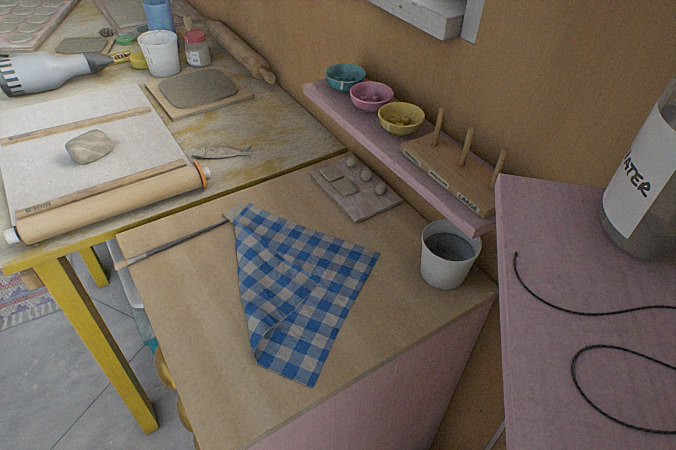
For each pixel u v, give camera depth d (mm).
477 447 1003
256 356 634
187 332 663
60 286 830
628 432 270
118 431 1290
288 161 964
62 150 953
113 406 1339
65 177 891
